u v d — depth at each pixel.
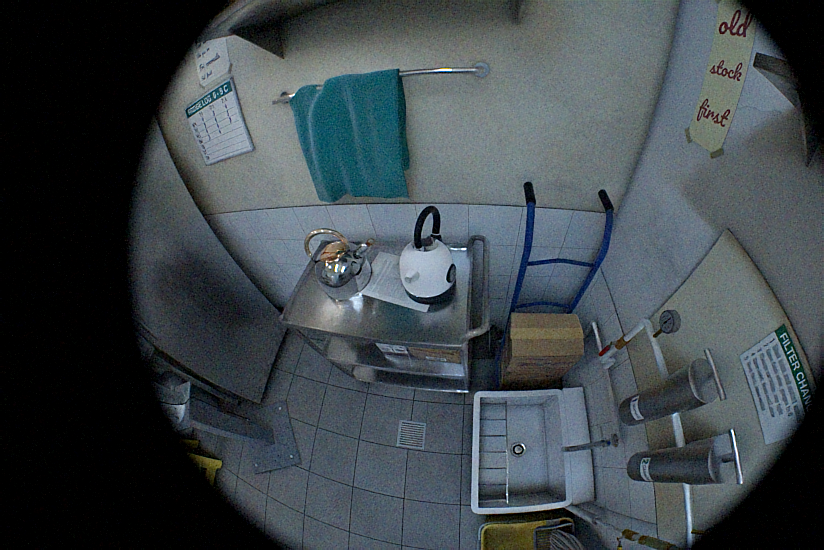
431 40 0.472
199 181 0.672
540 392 1.010
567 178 0.781
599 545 0.445
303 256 1.075
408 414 1.155
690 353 0.431
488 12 0.419
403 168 0.666
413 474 0.909
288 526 0.478
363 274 0.788
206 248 0.721
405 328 0.713
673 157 0.526
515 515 0.749
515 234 0.963
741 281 0.311
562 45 0.474
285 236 0.969
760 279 0.263
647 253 0.676
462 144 0.703
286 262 1.116
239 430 0.624
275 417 0.952
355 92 0.488
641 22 0.381
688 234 0.492
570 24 0.427
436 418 1.155
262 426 0.823
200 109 0.426
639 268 0.718
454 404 1.222
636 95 0.547
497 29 0.454
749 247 0.300
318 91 0.475
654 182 0.628
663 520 0.274
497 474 0.921
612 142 0.671
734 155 0.317
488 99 0.601
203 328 0.663
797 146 0.157
